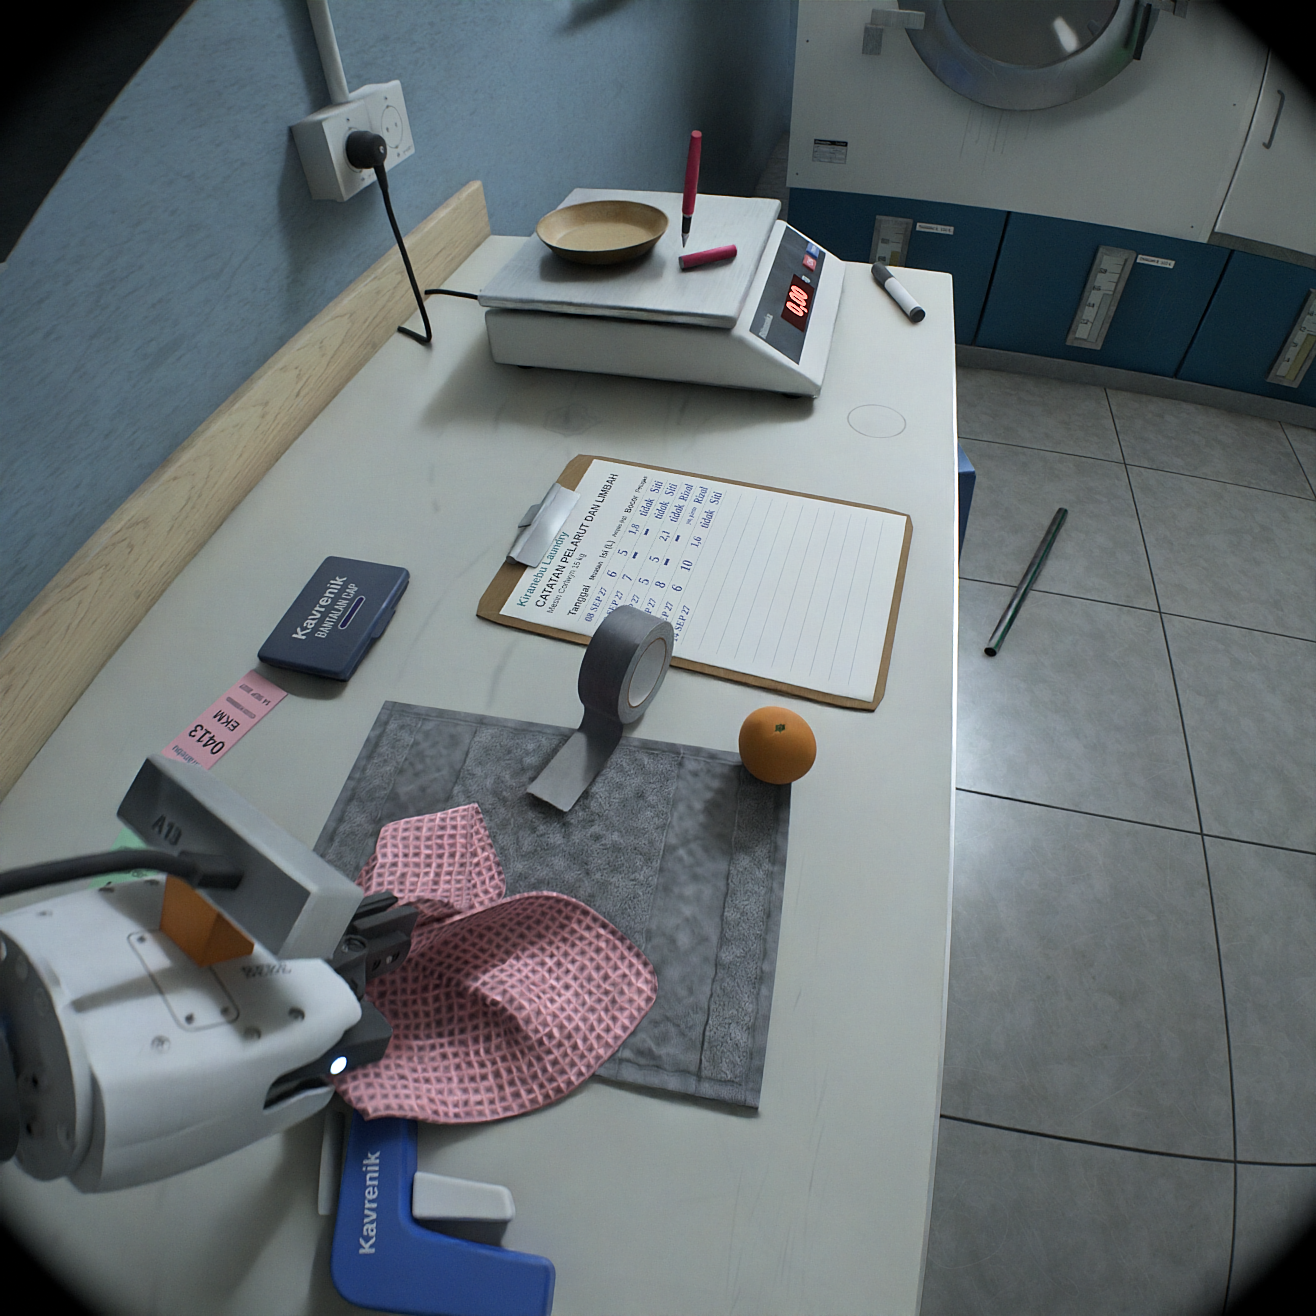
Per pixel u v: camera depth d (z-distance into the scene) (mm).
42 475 510
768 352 732
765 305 771
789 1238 341
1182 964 1228
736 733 524
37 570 521
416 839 450
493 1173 363
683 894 449
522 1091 385
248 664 577
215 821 227
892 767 504
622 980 417
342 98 702
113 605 578
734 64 2532
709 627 581
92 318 521
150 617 614
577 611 596
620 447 735
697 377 769
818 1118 375
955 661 559
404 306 903
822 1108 378
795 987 418
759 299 775
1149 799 1432
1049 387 2343
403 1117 352
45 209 457
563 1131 375
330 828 483
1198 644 1670
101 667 576
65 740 536
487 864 463
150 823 233
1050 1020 1188
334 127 674
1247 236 1880
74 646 548
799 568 618
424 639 588
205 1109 196
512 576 624
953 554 629
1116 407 2272
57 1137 171
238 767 519
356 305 812
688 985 416
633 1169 363
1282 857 1337
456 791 498
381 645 585
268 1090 229
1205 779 1452
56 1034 172
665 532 650
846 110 1965
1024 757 1504
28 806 501
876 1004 410
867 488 685
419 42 825
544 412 777
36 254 461
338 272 794
